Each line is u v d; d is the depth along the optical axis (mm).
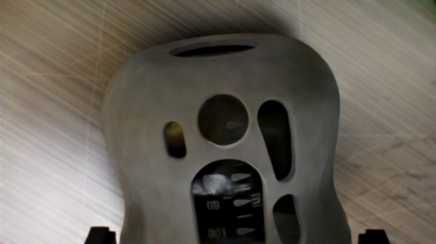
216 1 263
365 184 282
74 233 282
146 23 264
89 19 263
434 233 288
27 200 278
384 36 269
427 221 287
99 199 279
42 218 280
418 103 275
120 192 279
